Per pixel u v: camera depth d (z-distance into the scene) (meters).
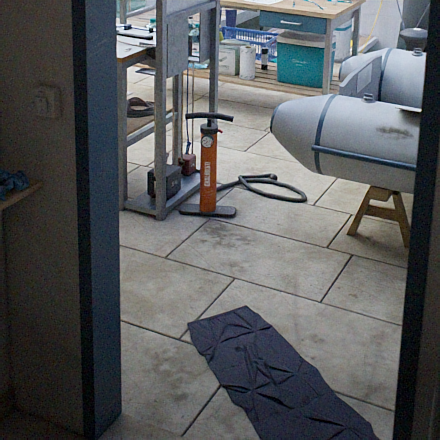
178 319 3.135
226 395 2.708
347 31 7.029
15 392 2.600
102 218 2.345
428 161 1.798
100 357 2.438
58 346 2.464
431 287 1.866
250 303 3.261
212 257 3.616
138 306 3.214
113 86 2.307
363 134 3.480
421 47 6.754
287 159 4.788
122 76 3.865
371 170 3.480
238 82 5.495
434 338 1.891
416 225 1.844
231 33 7.554
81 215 2.298
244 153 4.859
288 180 4.485
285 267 3.552
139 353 2.917
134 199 4.112
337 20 5.302
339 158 3.529
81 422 2.492
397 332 3.097
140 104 4.477
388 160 3.416
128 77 6.357
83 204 2.285
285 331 3.079
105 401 2.501
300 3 5.331
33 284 2.453
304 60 5.402
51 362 2.493
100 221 2.338
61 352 2.464
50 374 2.507
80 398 2.471
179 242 3.743
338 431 2.543
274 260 3.609
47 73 2.244
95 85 2.222
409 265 1.874
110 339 2.479
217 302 3.260
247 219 3.997
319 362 2.900
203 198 3.998
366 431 2.552
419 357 1.920
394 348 2.997
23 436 2.491
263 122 5.421
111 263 2.425
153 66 4.047
